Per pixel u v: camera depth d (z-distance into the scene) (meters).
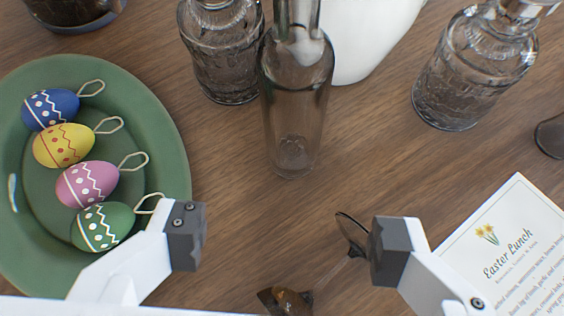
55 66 0.436
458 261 0.366
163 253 0.120
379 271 0.123
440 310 0.102
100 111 0.430
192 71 0.454
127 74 0.429
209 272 0.367
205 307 0.356
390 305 0.354
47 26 0.466
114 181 0.377
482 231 0.377
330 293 0.359
